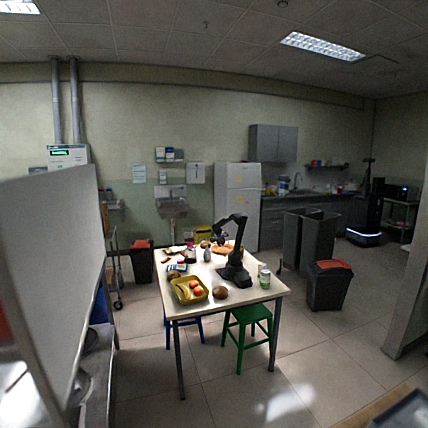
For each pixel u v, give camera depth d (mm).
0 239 397
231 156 3845
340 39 2273
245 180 3335
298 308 2341
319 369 1595
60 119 2767
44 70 2664
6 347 430
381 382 1425
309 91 4063
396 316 1600
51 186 699
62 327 661
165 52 2735
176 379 1531
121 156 3274
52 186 708
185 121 3468
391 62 2661
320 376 1533
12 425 484
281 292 1387
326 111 4284
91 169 1338
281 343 1876
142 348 1803
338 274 2155
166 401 1359
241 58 2963
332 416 1233
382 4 1589
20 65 2542
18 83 2586
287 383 1495
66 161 2807
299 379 1522
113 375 1523
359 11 1730
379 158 4743
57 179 758
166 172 3548
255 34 2302
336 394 1379
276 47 2596
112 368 1583
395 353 1593
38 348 485
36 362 459
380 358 1635
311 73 3421
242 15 1940
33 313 495
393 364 1561
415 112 3877
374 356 1662
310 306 2331
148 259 2716
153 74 3157
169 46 2577
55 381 535
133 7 1759
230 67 3304
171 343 1874
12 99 2605
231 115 3686
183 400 1373
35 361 458
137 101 3174
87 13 1765
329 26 2036
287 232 2860
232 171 3236
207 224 3860
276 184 4256
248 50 2709
